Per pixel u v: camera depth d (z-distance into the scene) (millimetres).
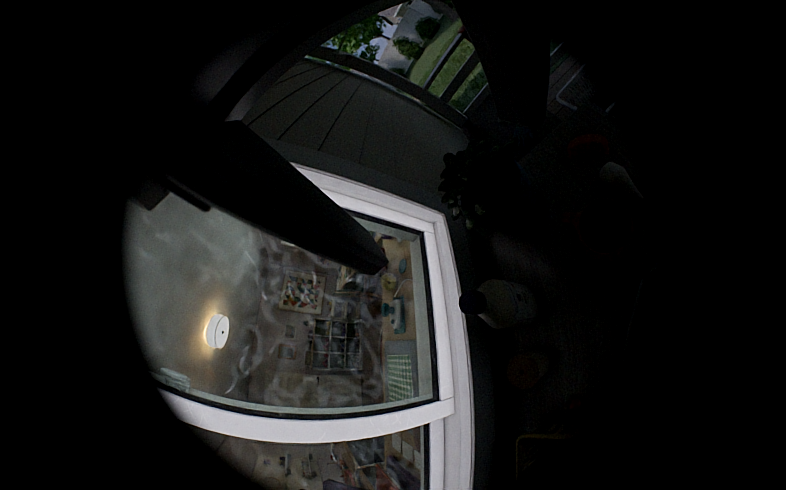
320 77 708
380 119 682
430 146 769
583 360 190
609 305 177
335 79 770
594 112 193
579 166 254
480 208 290
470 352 329
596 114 190
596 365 163
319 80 679
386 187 448
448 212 535
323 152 412
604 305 186
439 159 743
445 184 322
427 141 790
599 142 198
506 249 426
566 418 164
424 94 1121
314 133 430
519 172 274
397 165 540
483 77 1682
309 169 366
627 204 160
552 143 315
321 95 576
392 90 1149
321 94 581
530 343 305
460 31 654
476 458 205
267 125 364
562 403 188
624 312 146
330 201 54
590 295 216
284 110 427
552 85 820
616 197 181
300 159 358
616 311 161
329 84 686
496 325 257
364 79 1033
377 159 502
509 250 417
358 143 497
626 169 153
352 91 746
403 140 664
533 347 295
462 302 262
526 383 224
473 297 245
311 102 512
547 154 331
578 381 181
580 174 254
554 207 314
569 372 205
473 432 241
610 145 177
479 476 180
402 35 5678
